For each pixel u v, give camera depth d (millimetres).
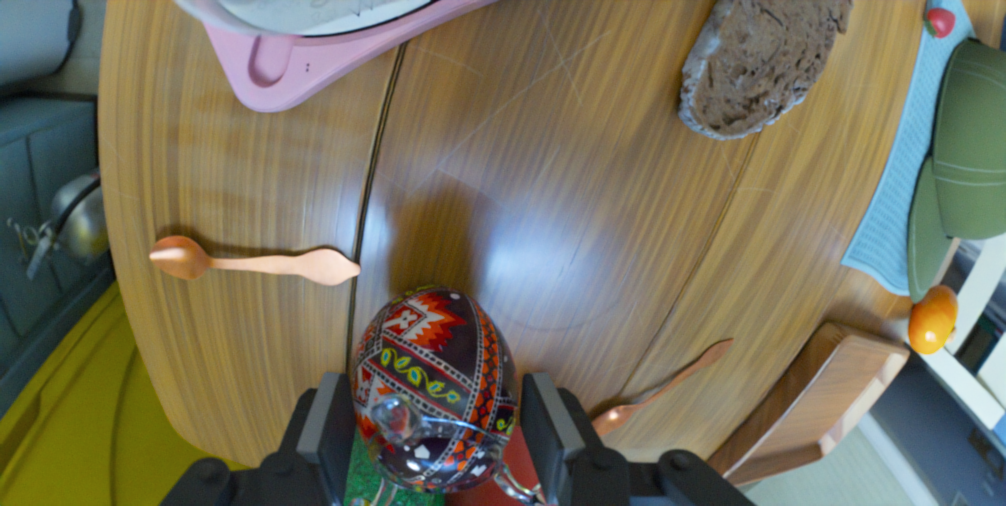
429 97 132
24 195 300
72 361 308
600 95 141
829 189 184
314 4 88
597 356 210
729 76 131
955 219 177
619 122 148
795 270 210
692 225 179
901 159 183
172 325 153
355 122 130
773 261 202
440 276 169
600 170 157
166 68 95
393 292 169
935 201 188
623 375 223
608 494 68
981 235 161
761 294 213
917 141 178
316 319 169
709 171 166
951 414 1760
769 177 172
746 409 285
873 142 173
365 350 116
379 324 122
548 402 101
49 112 346
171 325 153
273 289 156
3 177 231
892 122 167
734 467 280
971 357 3441
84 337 356
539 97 139
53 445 202
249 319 162
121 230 121
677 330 212
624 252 179
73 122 409
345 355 182
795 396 246
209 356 168
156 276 138
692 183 167
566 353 205
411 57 123
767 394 282
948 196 175
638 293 193
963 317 304
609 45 132
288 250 149
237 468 392
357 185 142
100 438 270
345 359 184
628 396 235
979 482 945
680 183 166
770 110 140
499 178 152
